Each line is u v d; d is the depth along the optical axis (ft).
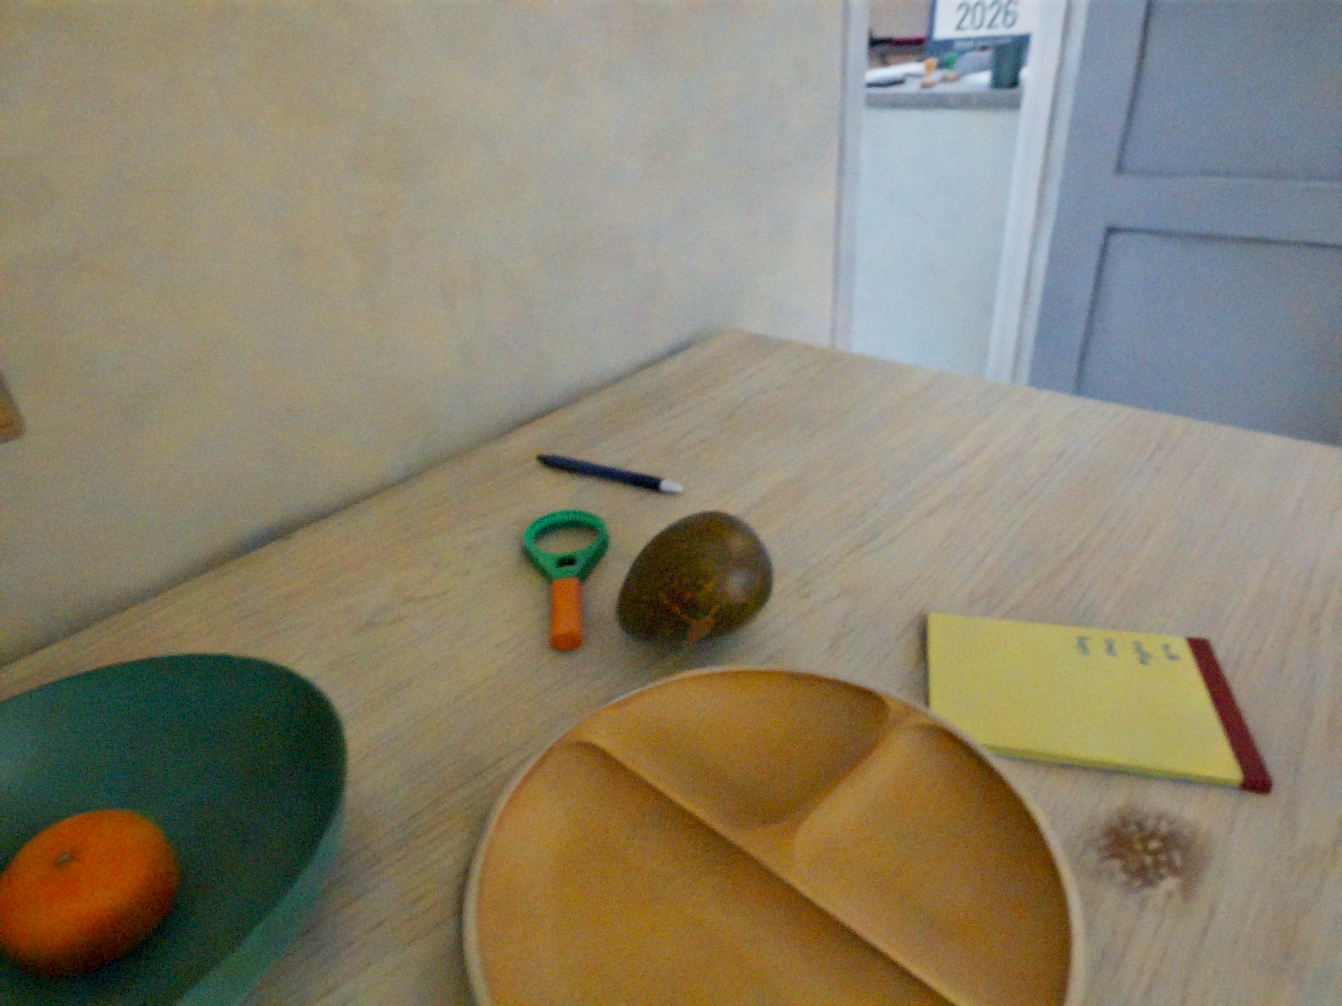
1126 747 1.387
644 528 2.100
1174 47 5.379
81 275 1.827
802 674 1.485
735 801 1.331
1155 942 1.132
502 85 2.466
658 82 2.922
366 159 2.223
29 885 1.119
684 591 1.557
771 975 1.093
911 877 1.203
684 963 1.114
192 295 2.000
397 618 1.840
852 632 1.711
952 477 2.230
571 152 2.722
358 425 2.418
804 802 1.289
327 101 2.109
